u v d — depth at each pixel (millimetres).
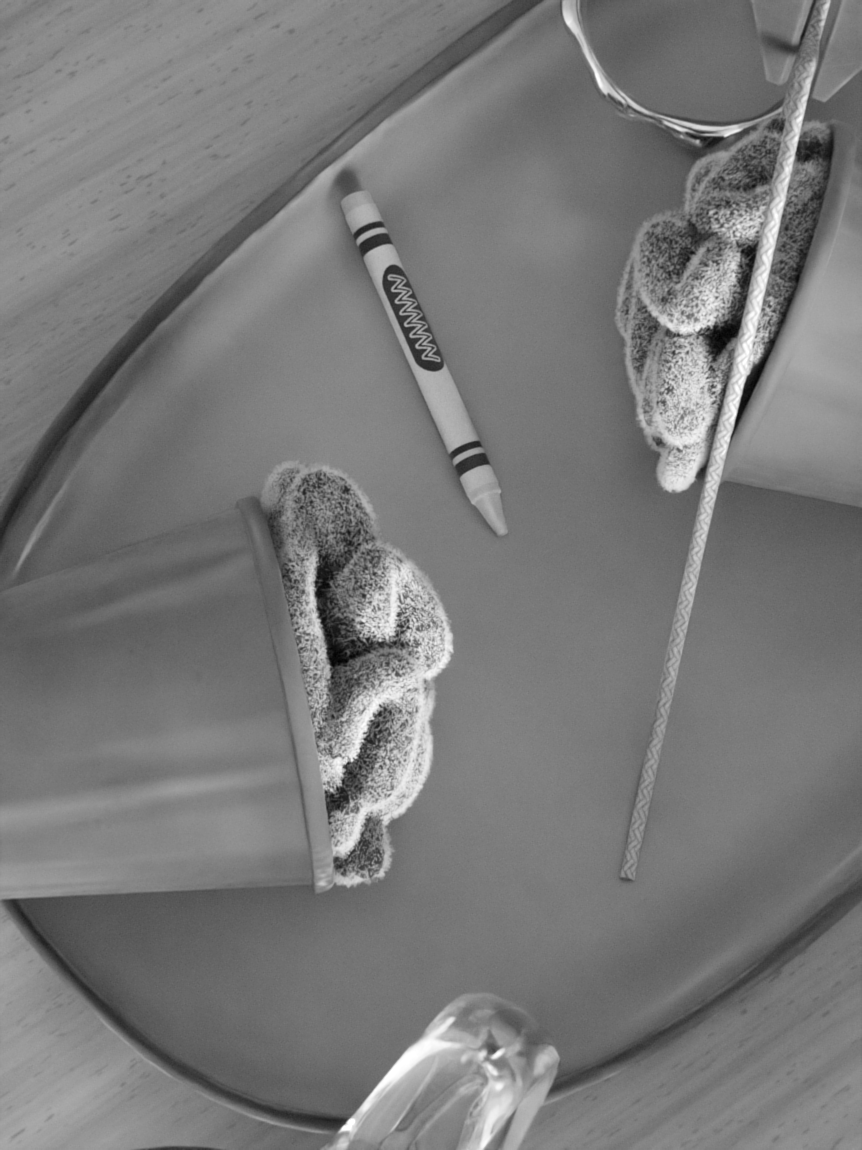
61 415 716
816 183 667
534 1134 689
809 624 719
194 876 647
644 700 713
